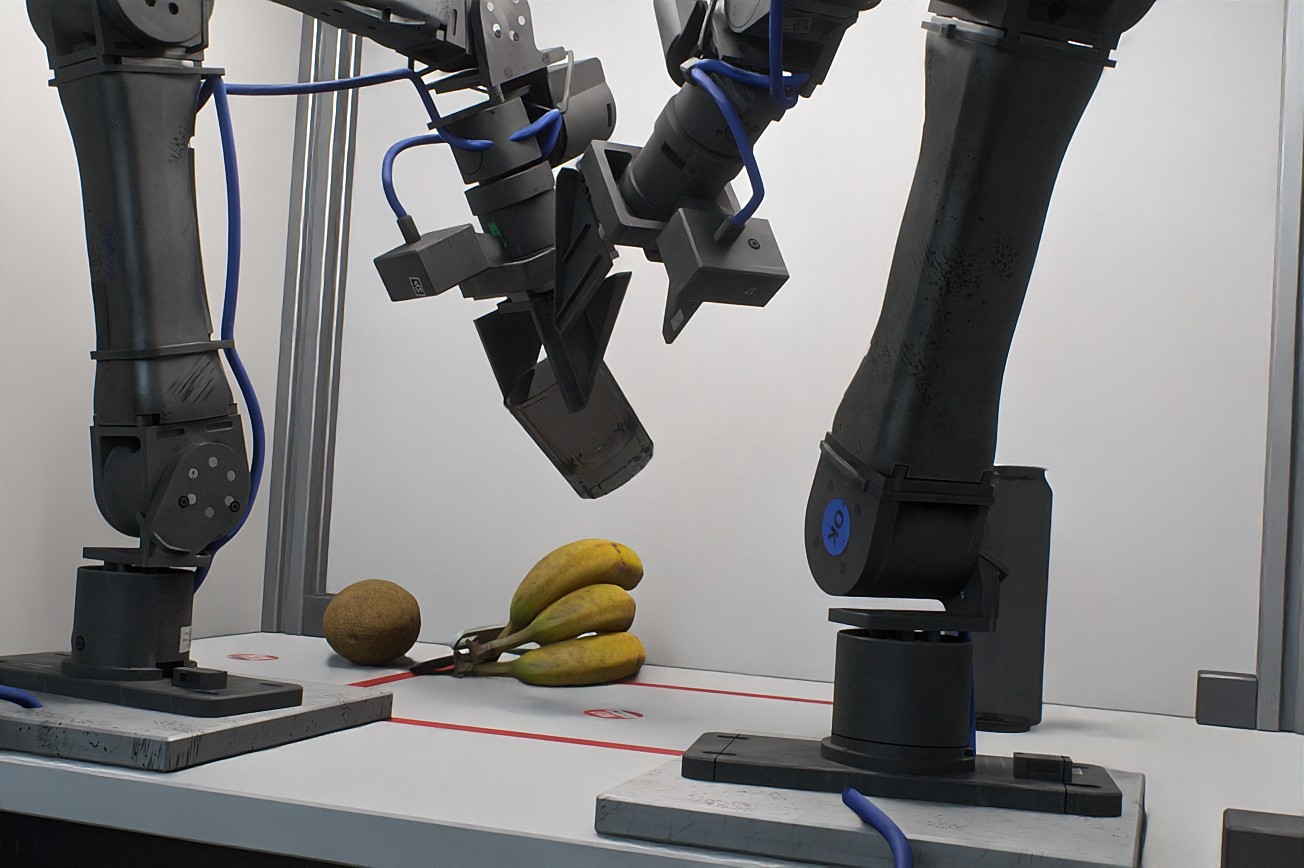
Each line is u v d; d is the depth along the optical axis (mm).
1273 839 517
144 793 667
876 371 662
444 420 1306
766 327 1215
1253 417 1091
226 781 671
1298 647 1040
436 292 952
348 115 1337
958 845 562
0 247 1002
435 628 1298
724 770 651
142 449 789
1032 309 1147
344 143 1336
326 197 1311
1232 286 1101
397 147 1007
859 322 1191
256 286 1282
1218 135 1110
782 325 1211
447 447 1303
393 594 1117
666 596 1231
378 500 1323
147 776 672
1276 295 1054
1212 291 1105
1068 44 603
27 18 1015
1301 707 1034
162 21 772
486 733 844
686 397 1234
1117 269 1128
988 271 633
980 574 676
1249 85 1105
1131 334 1122
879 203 1191
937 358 641
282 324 1318
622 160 957
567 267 979
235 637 1256
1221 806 751
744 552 1211
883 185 1190
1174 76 1122
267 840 645
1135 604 1111
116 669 778
